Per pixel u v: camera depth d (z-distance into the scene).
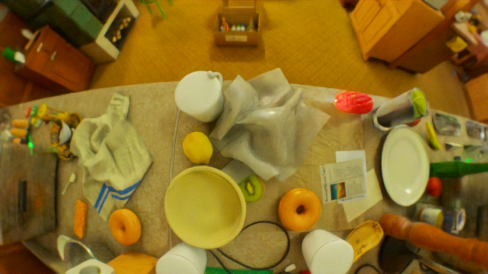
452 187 0.270
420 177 0.317
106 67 1.370
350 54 1.406
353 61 1.388
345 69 1.362
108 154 0.320
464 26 0.583
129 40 1.442
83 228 0.287
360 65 1.381
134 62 1.369
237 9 1.263
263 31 1.435
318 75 1.337
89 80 1.311
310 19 1.496
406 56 1.112
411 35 0.870
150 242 0.300
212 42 1.402
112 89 0.379
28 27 0.525
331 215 0.319
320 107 0.369
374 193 0.327
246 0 1.550
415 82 1.379
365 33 1.226
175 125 0.358
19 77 0.581
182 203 0.293
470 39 0.557
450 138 0.360
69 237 0.281
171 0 1.580
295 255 0.301
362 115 0.368
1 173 0.129
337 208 0.321
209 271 0.289
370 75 1.361
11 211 0.139
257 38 1.276
